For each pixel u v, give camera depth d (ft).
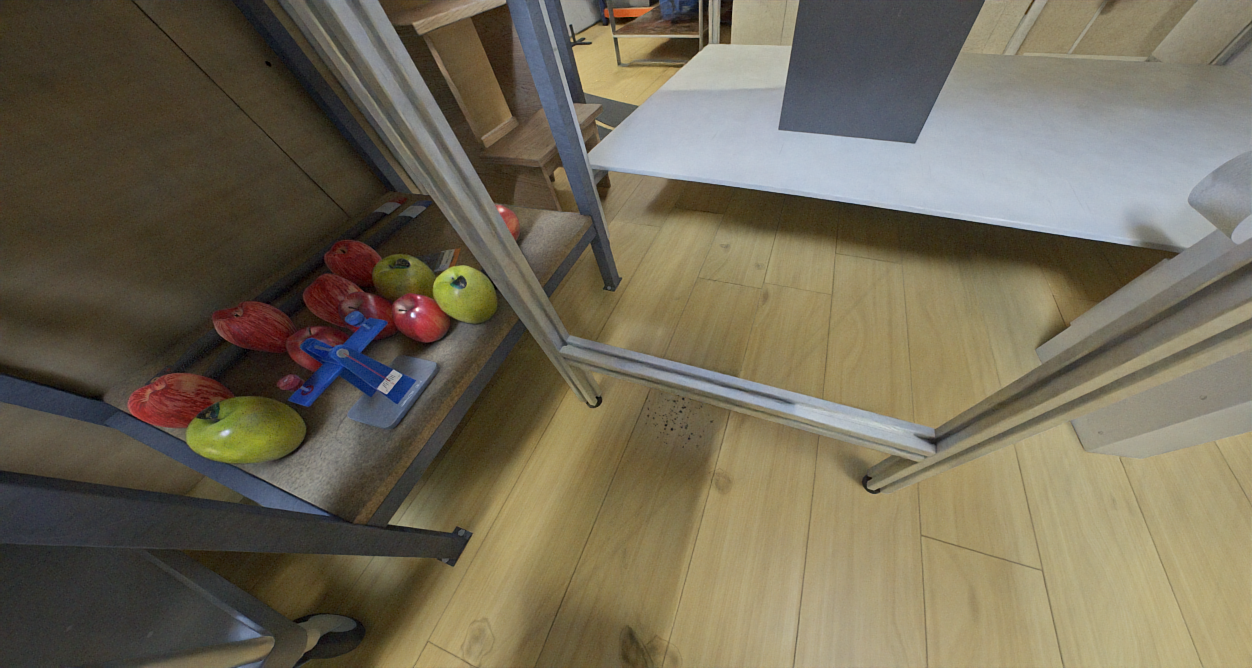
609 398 2.304
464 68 3.136
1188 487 1.761
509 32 2.858
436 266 2.080
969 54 3.705
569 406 2.287
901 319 2.545
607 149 2.788
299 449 1.418
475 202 1.036
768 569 1.685
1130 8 4.591
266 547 0.986
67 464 1.652
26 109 1.375
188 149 1.791
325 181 2.379
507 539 1.834
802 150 2.577
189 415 1.365
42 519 0.632
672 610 1.612
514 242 1.199
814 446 2.029
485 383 1.730
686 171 2.488
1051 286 2.648
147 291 1.770
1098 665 1.395
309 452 1.408
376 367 1.359
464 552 1.808
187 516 0.818
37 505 0.624
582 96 3.418
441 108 2.592
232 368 1.712
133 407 1.282
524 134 2.951
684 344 2.528
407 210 2.485
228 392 1.495
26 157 1.398
